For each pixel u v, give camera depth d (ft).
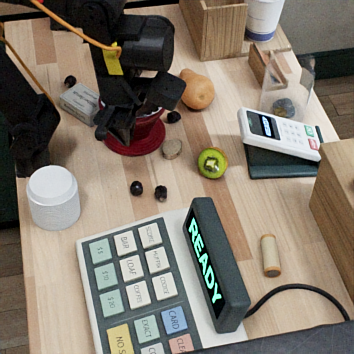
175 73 4.455
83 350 3.102
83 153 3.944
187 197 3.736
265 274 3.366
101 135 3.093
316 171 3.838
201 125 4.127
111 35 2.894
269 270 3.341
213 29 4.353
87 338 3.143
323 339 1.443
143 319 3.041
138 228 3.365
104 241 3.352
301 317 3.245
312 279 3.393
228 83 4.399
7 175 6.435
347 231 3.233
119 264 3.274
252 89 4.365
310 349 1.426
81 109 4.053
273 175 3.818
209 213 3.123
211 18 4.284
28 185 3.450
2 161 6.299
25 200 3.694
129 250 3.290
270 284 3.367
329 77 9.124
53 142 3.998
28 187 3.443
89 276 3.262
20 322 6.545
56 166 3.519
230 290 2.837
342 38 8.712
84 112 4.036
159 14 4.900
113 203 3.695
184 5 4.774
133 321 3.066
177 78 3.160
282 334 1.450
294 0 8.084
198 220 3.110
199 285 3.131
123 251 3.293
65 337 3.144
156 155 3.947
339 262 3.390
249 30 4.594
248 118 3.726
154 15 4.801
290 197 3.754
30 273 3.377
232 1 4.648
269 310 3.267
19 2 2.897
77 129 4.077
